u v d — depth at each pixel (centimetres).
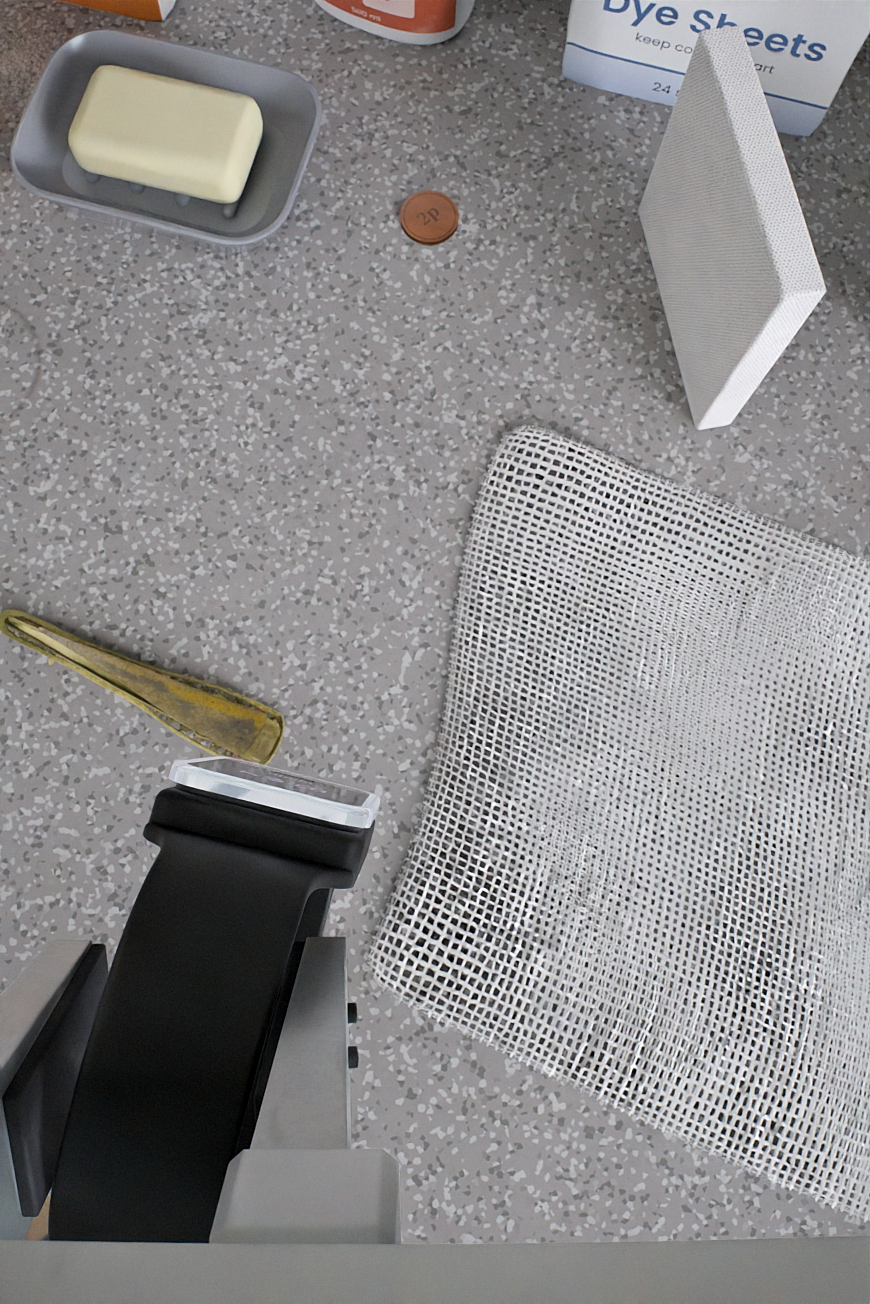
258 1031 12.1
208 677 41.4
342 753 40.8
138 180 44.1
